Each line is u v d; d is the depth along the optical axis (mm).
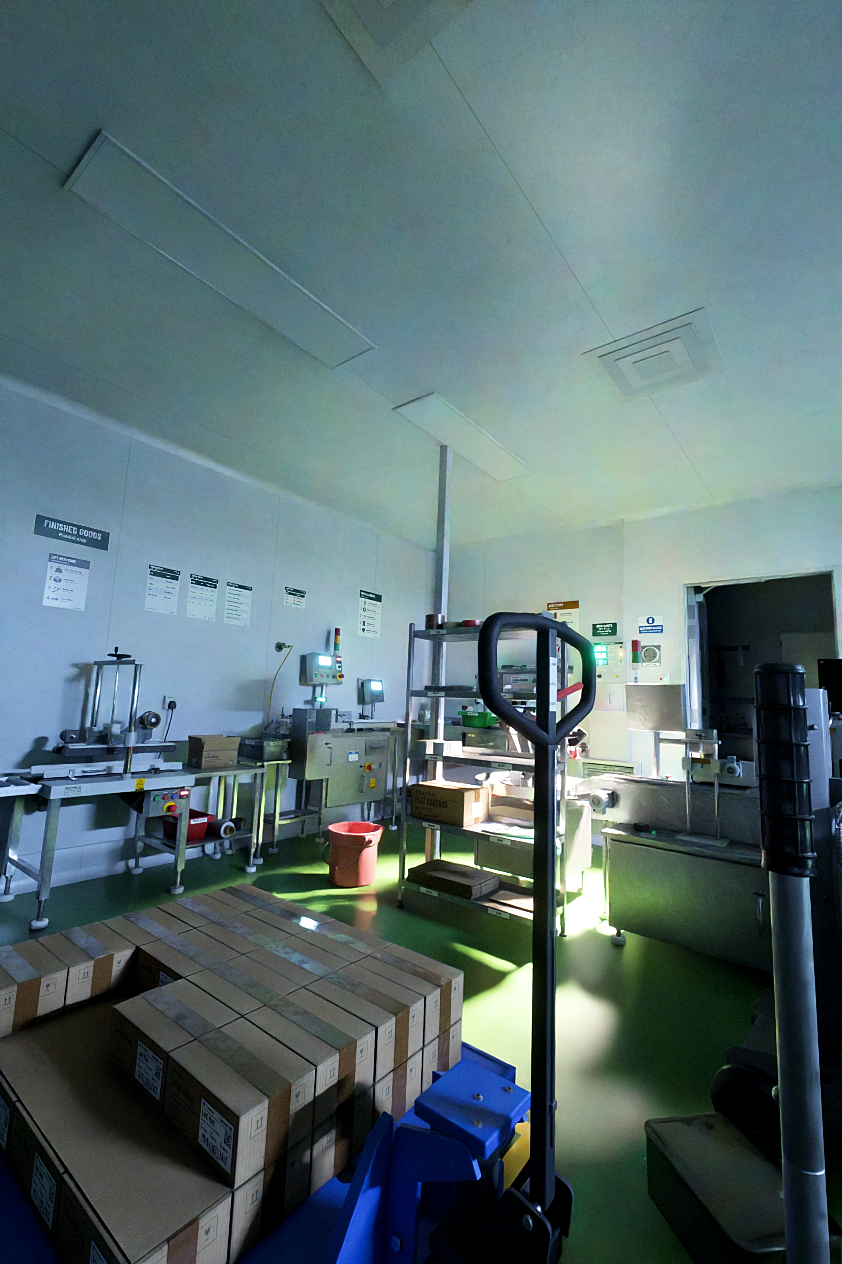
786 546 3835
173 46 1390
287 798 4211
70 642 3090
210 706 3745
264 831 4033
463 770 5245
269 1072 1000
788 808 520
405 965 1429
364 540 5044
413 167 1678
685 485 3922
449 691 2811
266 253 2026
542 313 2274
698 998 2045
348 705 4774
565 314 2275
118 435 3356
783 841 518
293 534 4392
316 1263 877
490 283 2125
